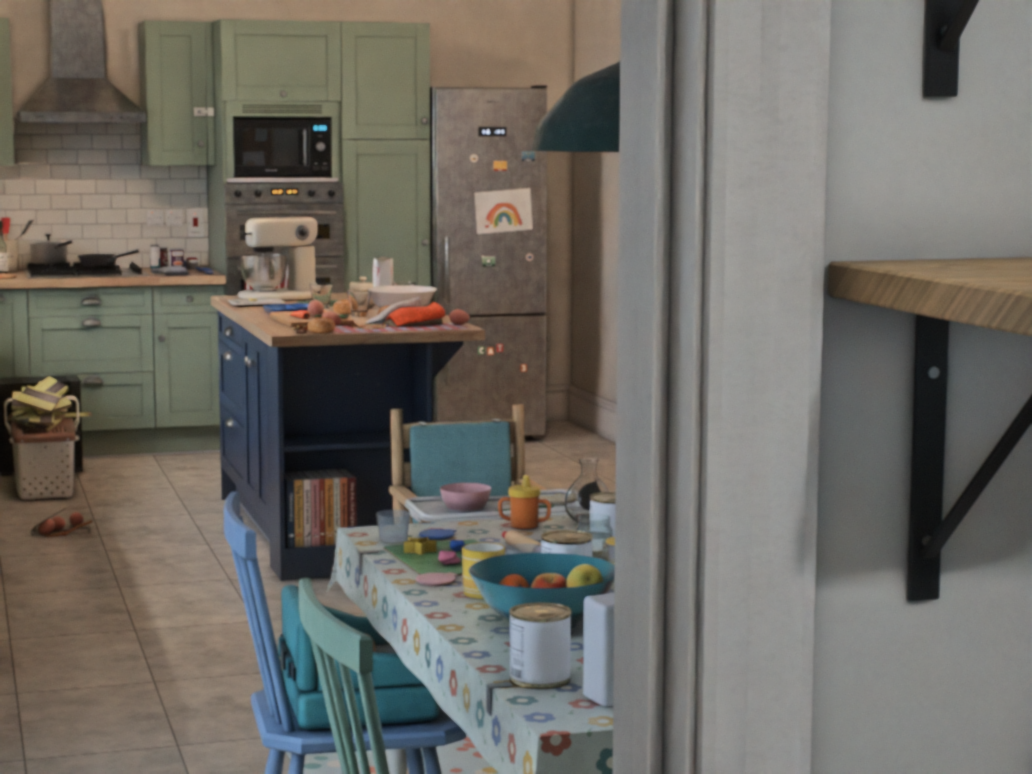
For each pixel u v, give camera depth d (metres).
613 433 9.813
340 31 9.280
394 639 3.713
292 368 6.945
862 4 1.236
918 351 1.276
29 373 9.085
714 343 1.223
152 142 9.350
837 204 1.251
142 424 9.279
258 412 7.180
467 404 9.650
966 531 1.314
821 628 1.291
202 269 9.505
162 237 9.753
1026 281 1.094
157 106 9.333
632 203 1.335
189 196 9.764
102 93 9.231
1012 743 1.350
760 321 1.226
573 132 3.381
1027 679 1.346
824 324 1.260
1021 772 1.355
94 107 9.136
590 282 10.142
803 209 1.220
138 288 9.182
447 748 4.997
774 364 1.230
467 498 4.422
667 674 1.304
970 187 1.278
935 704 1.326
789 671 1.264
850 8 1.234
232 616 6.329
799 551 1.253
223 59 9.131
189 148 9.415
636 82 1.318
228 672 5.686
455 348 6.992
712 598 1.248
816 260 1.229
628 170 1.340
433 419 9.683
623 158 1.349
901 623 1.309
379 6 9.925
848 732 1.309
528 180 9.581
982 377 1.301
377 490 7.106
